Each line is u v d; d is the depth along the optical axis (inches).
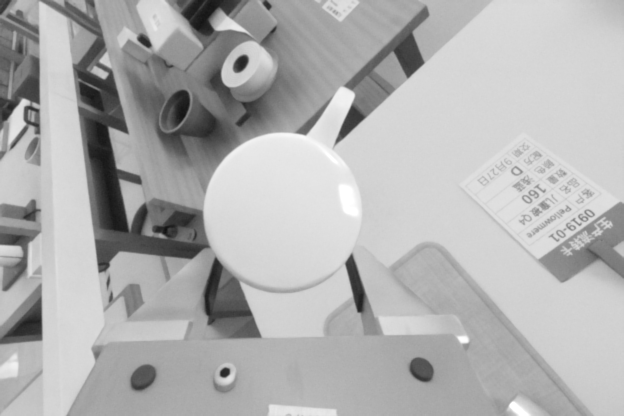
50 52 44.53
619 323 12.38
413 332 4.55
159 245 40.10
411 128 19.33
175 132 29.35
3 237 36.46
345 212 5.19
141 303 31.10
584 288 13.20
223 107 32.68
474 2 56.33
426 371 3.52
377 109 20.96
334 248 5.07
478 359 14.16
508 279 14.59
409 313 5.00
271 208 5.02
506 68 17.57
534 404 11.92
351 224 5.18
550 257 14.04
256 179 5.12
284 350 3.80
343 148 21.37
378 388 3.42
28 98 49.16
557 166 14.94
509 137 16.41
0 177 49.75
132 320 4.82
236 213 5.01
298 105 27.39
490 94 17.57
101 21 42.45
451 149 17.72
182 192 27.45
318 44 28.46
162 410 3.20
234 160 5.22
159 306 5.09
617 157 13.97
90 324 23.28
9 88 185.97
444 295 15.60
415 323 4.69
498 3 18.97
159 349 3.79
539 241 14.41
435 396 3.36
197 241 62.05
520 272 14.45
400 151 19.23
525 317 13.87
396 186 18.67
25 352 96.12
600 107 14.84
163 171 27.55
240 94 28.33
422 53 58.48
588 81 15.41
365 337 3.97
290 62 29.61
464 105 18.11
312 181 5.19
